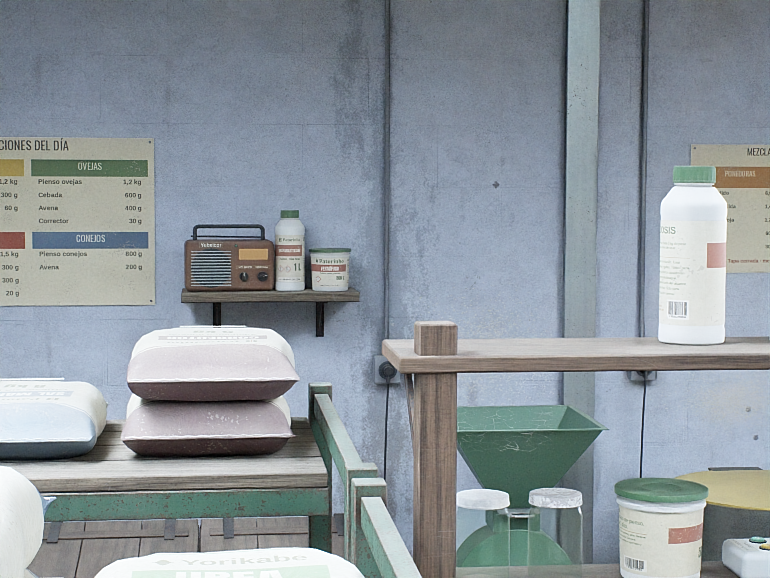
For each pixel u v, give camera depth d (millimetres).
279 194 4673
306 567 1349
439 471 1944
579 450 4144
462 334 4768
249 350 2321
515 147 4742
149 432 2288
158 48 4600
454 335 1933
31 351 4625
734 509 4221
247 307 4688
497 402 4796
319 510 2210
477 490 2108
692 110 4795
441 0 4682
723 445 4887
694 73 4787
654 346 2045
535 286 4782
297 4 4636
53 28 4562
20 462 2290
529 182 4755
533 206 4762
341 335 4726
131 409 2399
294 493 2204
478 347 2026
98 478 2175
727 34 4790
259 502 2200
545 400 4813
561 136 4756
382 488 1831
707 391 4868
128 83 4598
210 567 1353
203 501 2191
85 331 4638
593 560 4869
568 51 4707
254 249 4530
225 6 4612
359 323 4730
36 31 4558
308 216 4687
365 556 1835
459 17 4692
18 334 4617
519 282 4775
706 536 4287
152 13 4590
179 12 4599
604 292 4808
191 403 2327
